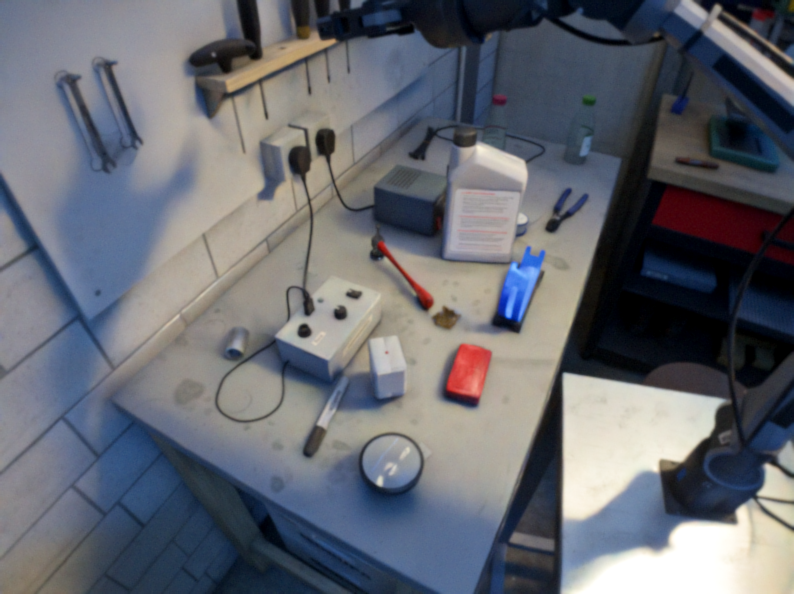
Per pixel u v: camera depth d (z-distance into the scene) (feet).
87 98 1.741
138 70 1.895
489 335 2.602
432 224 3.183
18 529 2.090
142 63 1.899
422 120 4.727
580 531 1.781
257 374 2.424
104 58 1.745
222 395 2.329
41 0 1.465
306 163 2.811
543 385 2.350
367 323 2.510
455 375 2.303
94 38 1.681
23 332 1.872
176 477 3.119
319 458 2.079
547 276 2.957
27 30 1.462
